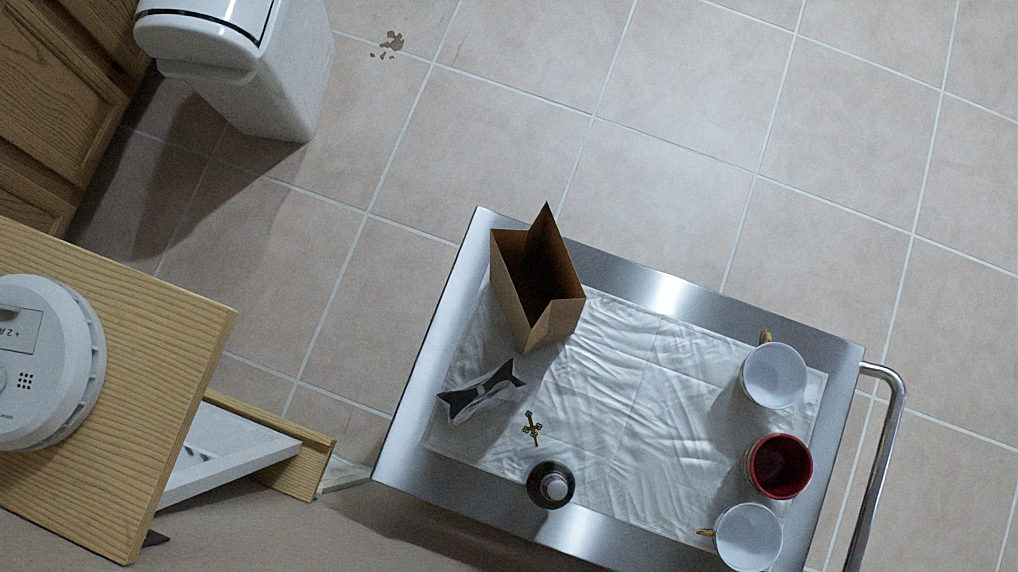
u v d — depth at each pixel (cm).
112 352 52.8
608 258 108.0
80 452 51.2
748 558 96.3
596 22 210.2
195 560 58.4
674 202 199.0
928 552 179.9
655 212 198.4
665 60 207.8
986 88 207.3
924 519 181.6
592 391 104.0
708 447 102.4
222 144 202.0
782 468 100.6
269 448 95.7
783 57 208.4
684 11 211.2
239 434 98.6
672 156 201.7
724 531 98.3
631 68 207.2
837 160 201.9
